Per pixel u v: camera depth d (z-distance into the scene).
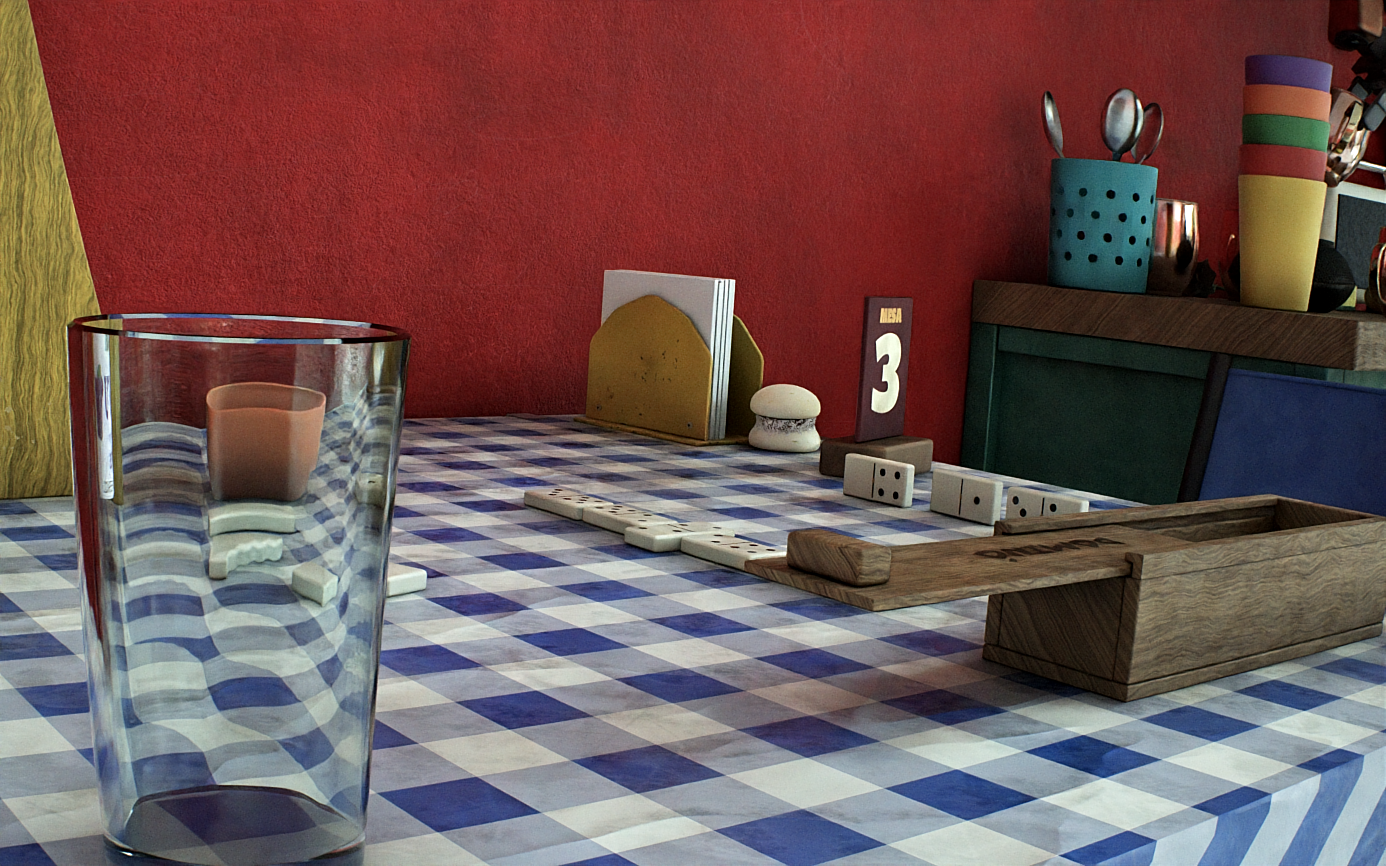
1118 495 1.437
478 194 1.185
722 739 0.461
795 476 0.995
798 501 0.900
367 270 1.136
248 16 1.046
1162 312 1.374
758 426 1.114
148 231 1.025
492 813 0.388
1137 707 0.516
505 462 0.972
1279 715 0.512
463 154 1.171
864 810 0.408
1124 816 0.410
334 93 1.097
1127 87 1.666
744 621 0.608
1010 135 1.553
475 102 1.171
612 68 1.244
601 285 1.268
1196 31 1.738
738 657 0.554
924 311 1.507
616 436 1.131
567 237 1.241
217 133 1.046
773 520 0.833
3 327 0.722
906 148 1.462
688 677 0.525
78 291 0.745
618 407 1.179
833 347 1.438
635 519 0.763
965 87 1.502
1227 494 1.254
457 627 0.568
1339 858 0.464
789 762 0.444
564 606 0.612
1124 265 1.458
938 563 0.501
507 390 1.227
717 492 0.912
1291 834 0.439
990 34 1.515
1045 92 1.507
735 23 1.315
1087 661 0.533
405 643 0.541
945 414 1.546
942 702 0.513
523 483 0.898
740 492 0.918
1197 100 1.754
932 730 0.481
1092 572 0.506
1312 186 1.304
